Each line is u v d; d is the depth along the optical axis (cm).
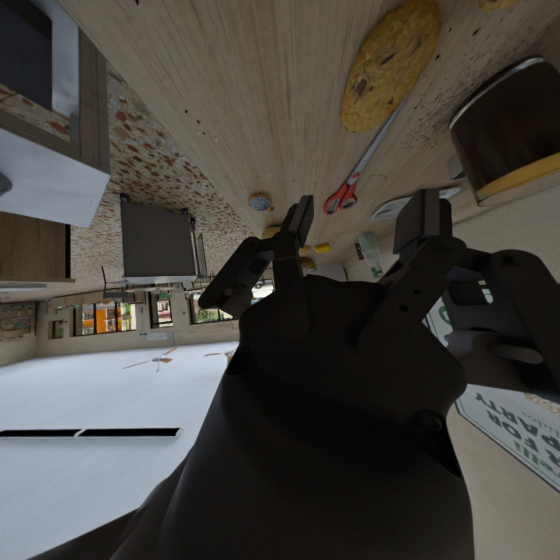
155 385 265.2
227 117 14.0
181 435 159.0
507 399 34.5
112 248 188.9
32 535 98.7
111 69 49.0
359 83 11.7
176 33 9.3
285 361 5.1
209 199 119.0
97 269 271.8
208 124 14.3
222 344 448.7
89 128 30.5
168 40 9.5
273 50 10.4
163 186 100.1
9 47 33.6
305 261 79.3
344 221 41.3
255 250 7.4
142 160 80.6
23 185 31.4
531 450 32.3
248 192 24.6
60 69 41.6
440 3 9.4
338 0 8.9
